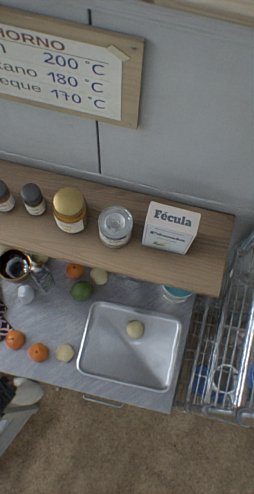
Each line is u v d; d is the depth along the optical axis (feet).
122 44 2.469
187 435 8.142
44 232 4.116
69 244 4.098
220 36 2.290
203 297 6.717
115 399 5.462
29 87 3.037
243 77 2.543
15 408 6.415
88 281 5.764
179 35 2.367
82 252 4.085
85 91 2.933
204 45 2.391
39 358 5.405
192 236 3.612
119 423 8.157
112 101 2.965
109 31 2.441
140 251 4.101
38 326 5.626
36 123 3.534
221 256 4.110
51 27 2.475
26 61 2.790
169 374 5.522
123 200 4.202
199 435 8.147
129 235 3.971
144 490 7.927
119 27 2.413
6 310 5.659
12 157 4.171
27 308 5.671
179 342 5.569
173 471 8.006
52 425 8.120
